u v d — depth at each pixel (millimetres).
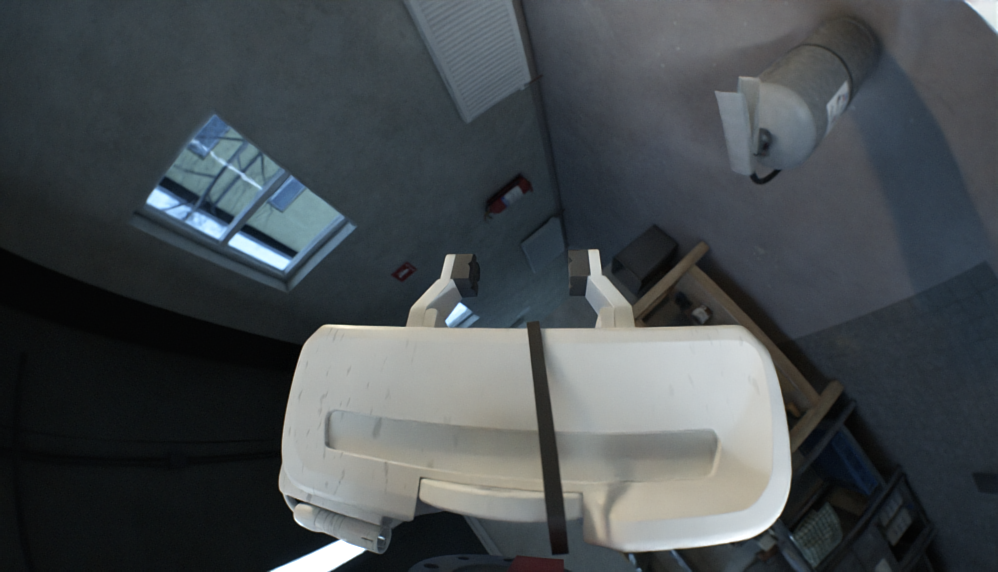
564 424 93
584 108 1873
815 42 409
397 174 1985
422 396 106
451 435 99
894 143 506
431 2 1177
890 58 374
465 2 1261
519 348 110
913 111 397
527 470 89
